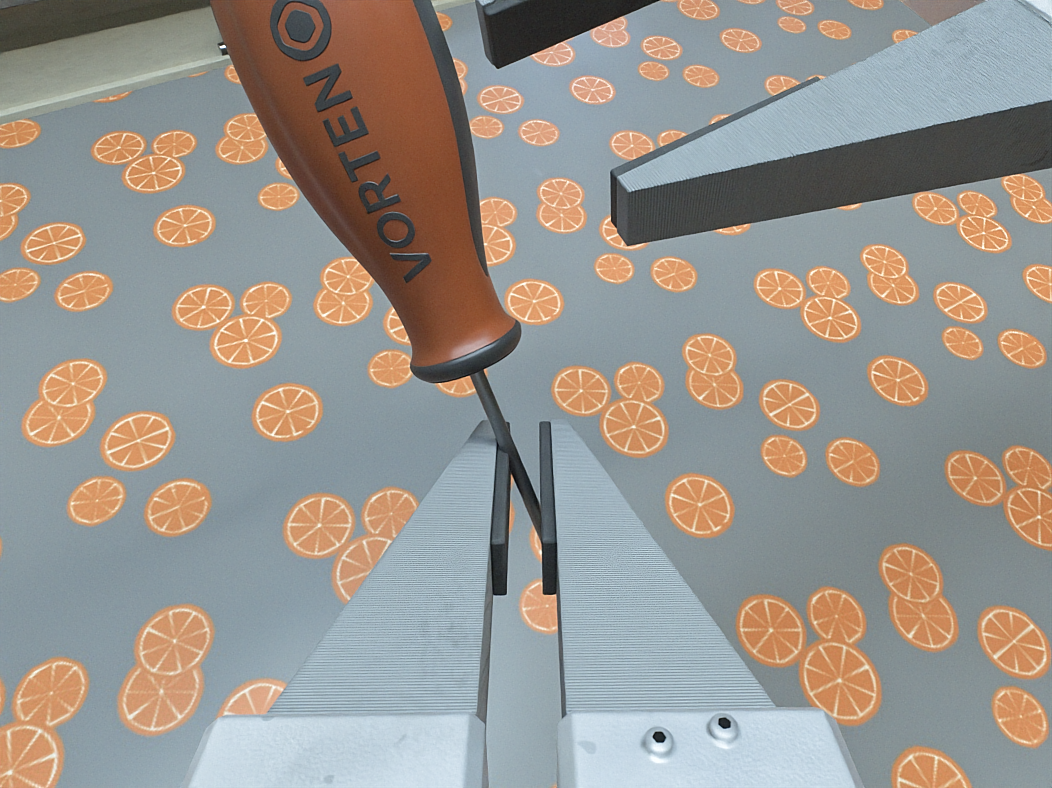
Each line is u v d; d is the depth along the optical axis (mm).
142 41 723
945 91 93
